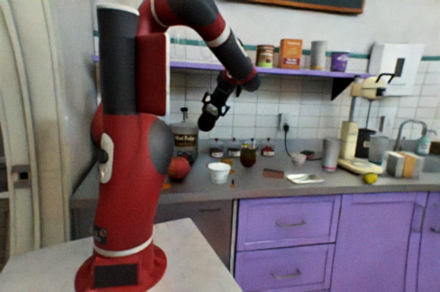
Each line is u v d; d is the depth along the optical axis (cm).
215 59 161.9
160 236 83.8
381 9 181.2
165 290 62.9
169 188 111.8
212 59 161.5
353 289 142.1
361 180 134.6
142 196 60.6
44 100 88.3
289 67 156.4
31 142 88.9
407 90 184.5
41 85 87.2
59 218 97.1
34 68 86.0
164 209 109.9
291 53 154.9
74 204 98.8
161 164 62.7
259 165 149.6
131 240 61.4
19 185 91.9
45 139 90.7
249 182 123.1
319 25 173.6
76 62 113.5
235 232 120.7
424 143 192.4
